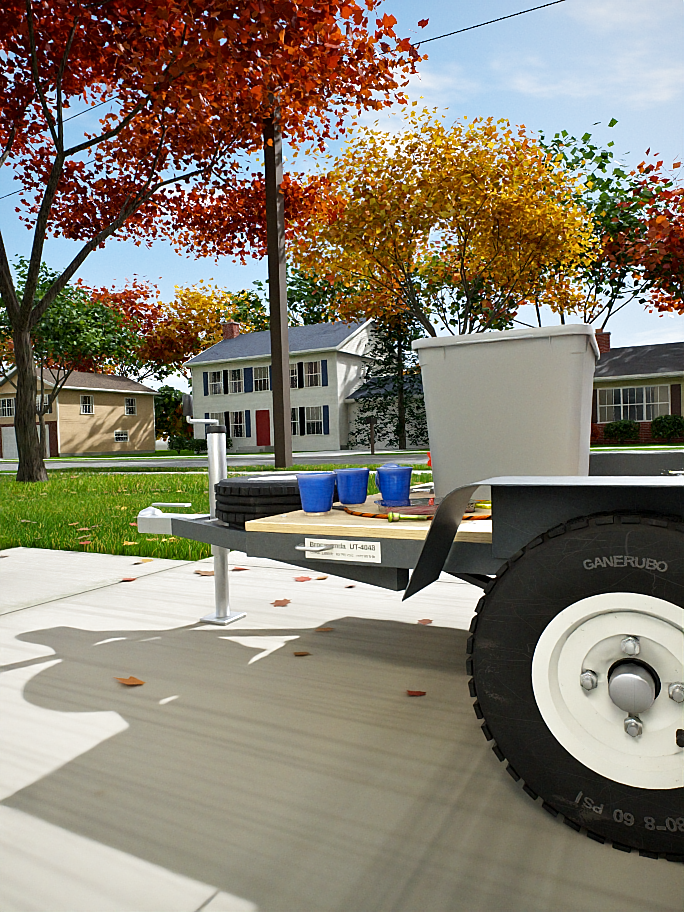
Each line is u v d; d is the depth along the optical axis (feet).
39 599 7.286
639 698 2.487
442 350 4.776
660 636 2.540
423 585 3.116
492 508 3.178
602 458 6.067
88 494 21.447
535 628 2.696
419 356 4.891
